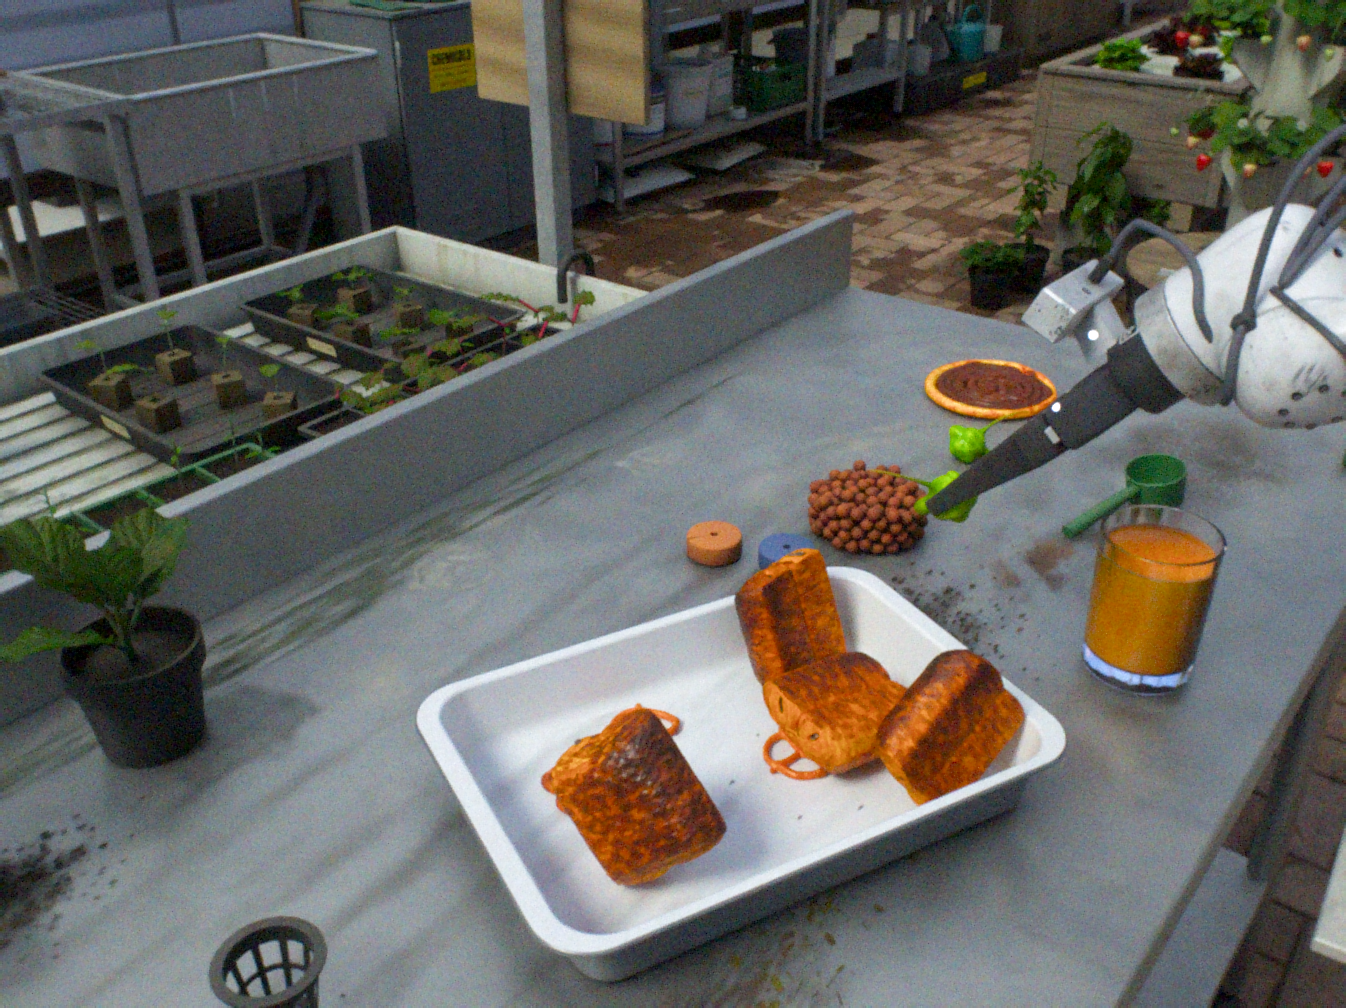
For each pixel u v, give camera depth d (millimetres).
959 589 1015
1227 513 1116
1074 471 1189
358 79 3518
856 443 1245
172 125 3127
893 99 6318
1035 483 1169
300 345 1810
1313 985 1702
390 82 3927
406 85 3921
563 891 738
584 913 723
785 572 875
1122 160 3817
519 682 846
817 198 5048
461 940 709
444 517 1123
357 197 3654
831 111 6442
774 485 1172
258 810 802
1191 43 2818
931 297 4040
